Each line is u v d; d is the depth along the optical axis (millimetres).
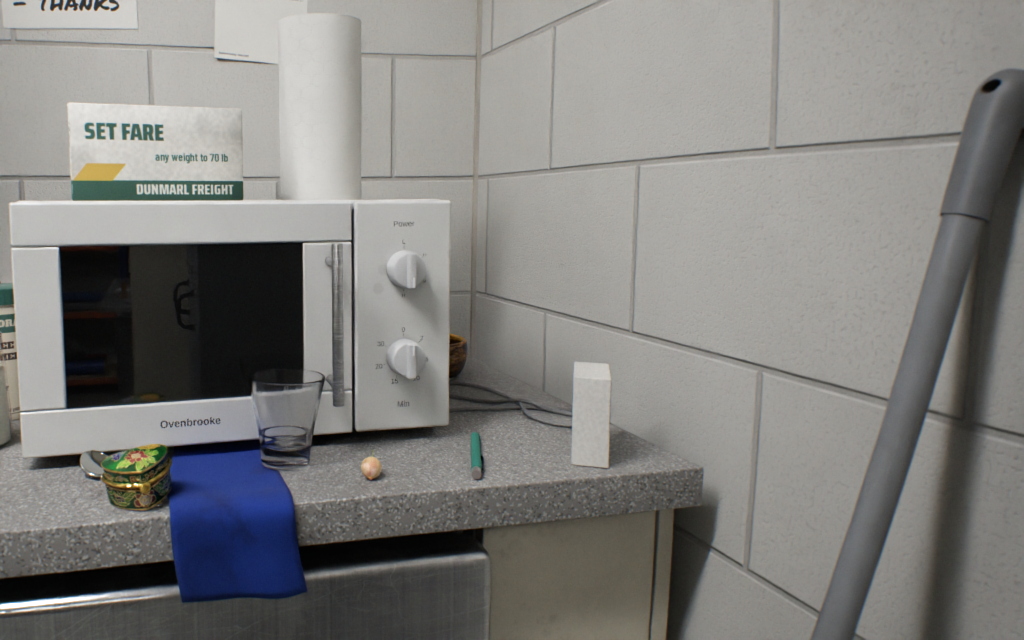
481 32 1303
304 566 695
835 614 499
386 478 734
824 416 650
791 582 688
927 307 491
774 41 690
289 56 965
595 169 982
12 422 941
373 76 1279
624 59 916
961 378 529
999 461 507
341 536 687
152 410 782
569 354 1057
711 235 782
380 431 884
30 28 1158
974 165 481
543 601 785
